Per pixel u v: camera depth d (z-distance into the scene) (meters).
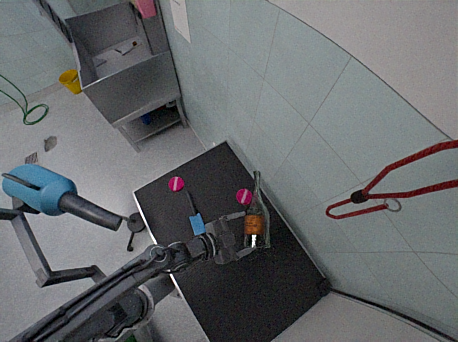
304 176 0.590
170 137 1.954
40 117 2.034
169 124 1.836
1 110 2.037
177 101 1.617
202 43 0.719
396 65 0.221
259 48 0.457
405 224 0.324
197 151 1.894
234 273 0.752
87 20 1.496
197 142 1.938
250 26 0.435
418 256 0.324
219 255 0.436
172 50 1.131
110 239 1.508
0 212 0.454
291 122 0.512
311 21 0.297
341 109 0.347
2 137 1.910
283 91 0.473
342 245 0.573
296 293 0.722
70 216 1.565
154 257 0.328
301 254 0.789
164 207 0.856
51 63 1.978
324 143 0.439
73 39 1.281
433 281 0.318
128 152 1.866
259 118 0.656
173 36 0.973
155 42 1.340
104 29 1.643
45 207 0.563
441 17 0.172
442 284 0.305
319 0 0.261
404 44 0.202
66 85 2.040
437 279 0.309
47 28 1.725
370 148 0.329
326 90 0.355
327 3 0.254
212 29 0.595
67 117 2.053
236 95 0.715
